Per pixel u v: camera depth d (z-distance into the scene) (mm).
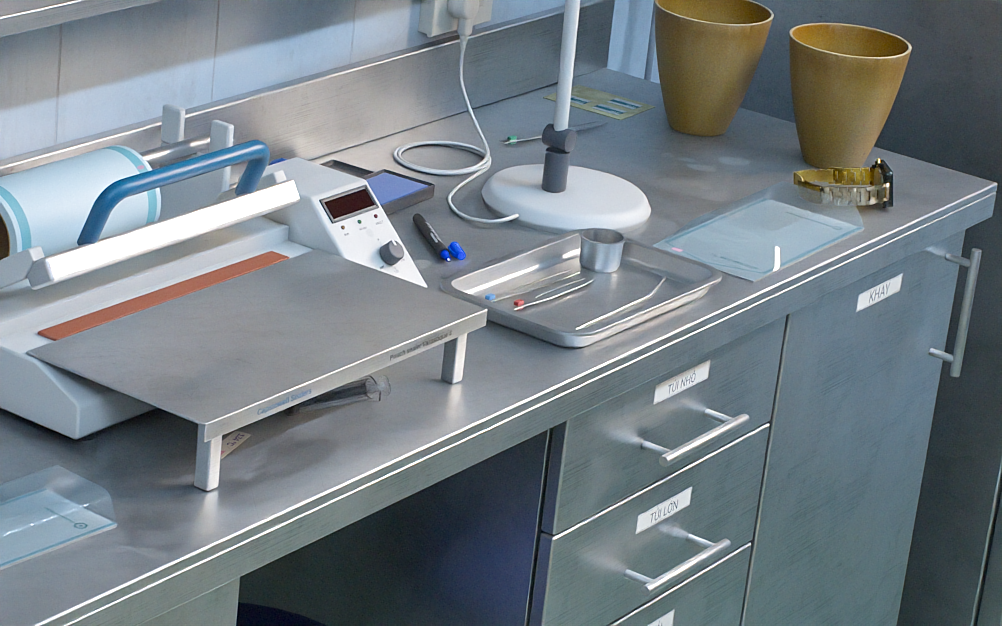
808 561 3453
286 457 2536
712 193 3360
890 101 3455
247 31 3181
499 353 2819
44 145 2957
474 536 2963
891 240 3305
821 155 3478
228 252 2782
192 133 3124
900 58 3423
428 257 3056
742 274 3101
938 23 3712
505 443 2707
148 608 2311
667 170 3424
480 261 3061
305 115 3286
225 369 2520
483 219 3159
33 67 2908
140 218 2779
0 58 2864
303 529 2465
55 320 2595
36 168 2722
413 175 3308
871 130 3460
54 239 2682
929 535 3907
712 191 3367
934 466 3876
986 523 3850
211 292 2691
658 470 3053
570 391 2782
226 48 3159
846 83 3413
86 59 2972
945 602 3918
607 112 3618
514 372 2777
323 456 2546
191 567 2345
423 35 3468
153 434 2553
